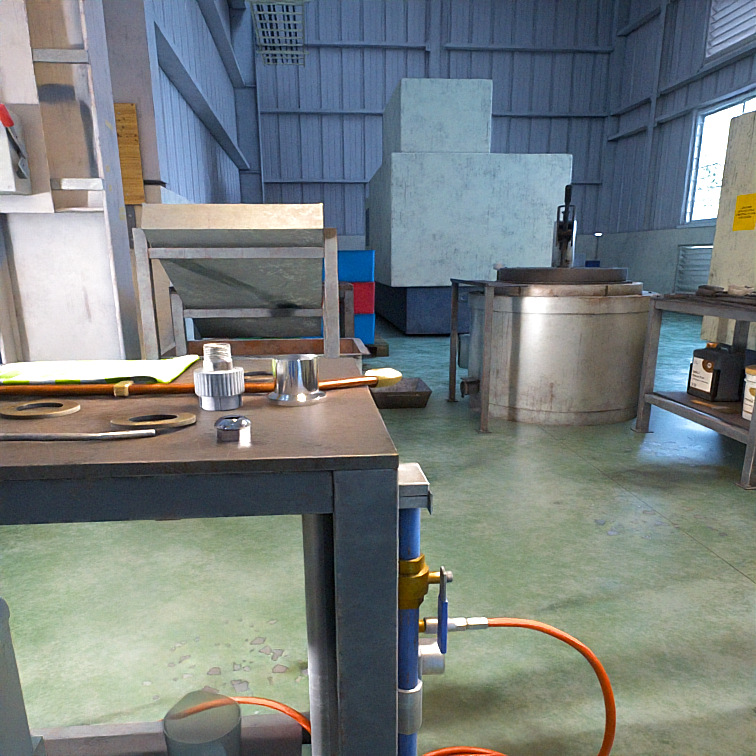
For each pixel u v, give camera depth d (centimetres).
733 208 313.1
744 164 304.2
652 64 981.3
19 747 76.1
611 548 175.9
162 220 169.0
